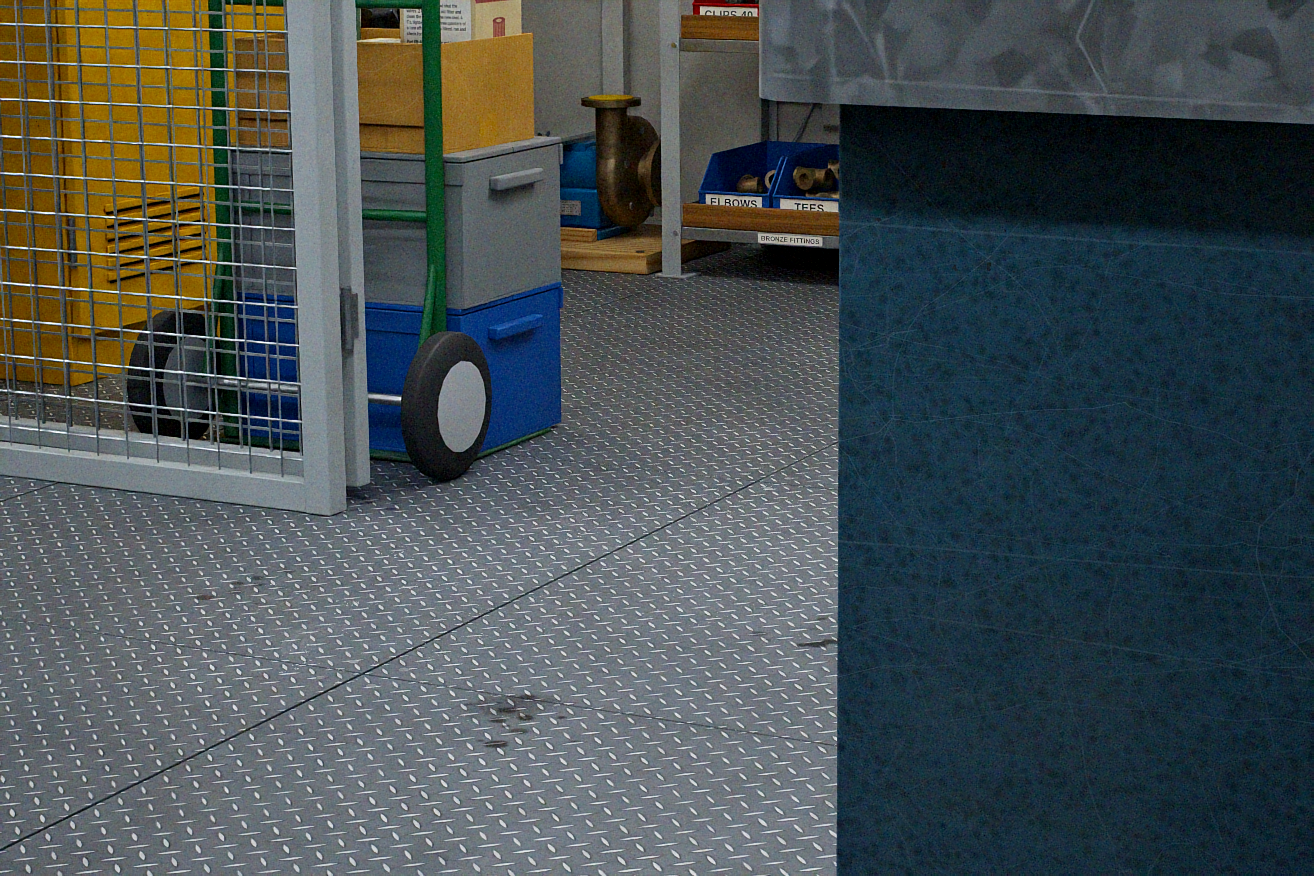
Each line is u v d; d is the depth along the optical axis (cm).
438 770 267.2
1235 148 83.7
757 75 582.7
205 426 406.7
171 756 271.7
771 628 312.7
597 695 289.6
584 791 261.1
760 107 577.7
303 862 243.9
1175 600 87.4
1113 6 82.5
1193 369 85.7
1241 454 85.5
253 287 403.1
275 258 400.5
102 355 455.3
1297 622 85.7
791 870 241.1
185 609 322.3
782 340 482.8
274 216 399.2
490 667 299.4
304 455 364.2
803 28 87.2
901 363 90.1
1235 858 88.1
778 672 296.7
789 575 334.4
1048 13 83.5
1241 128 83.5
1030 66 84.1
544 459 395.6
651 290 534.7
